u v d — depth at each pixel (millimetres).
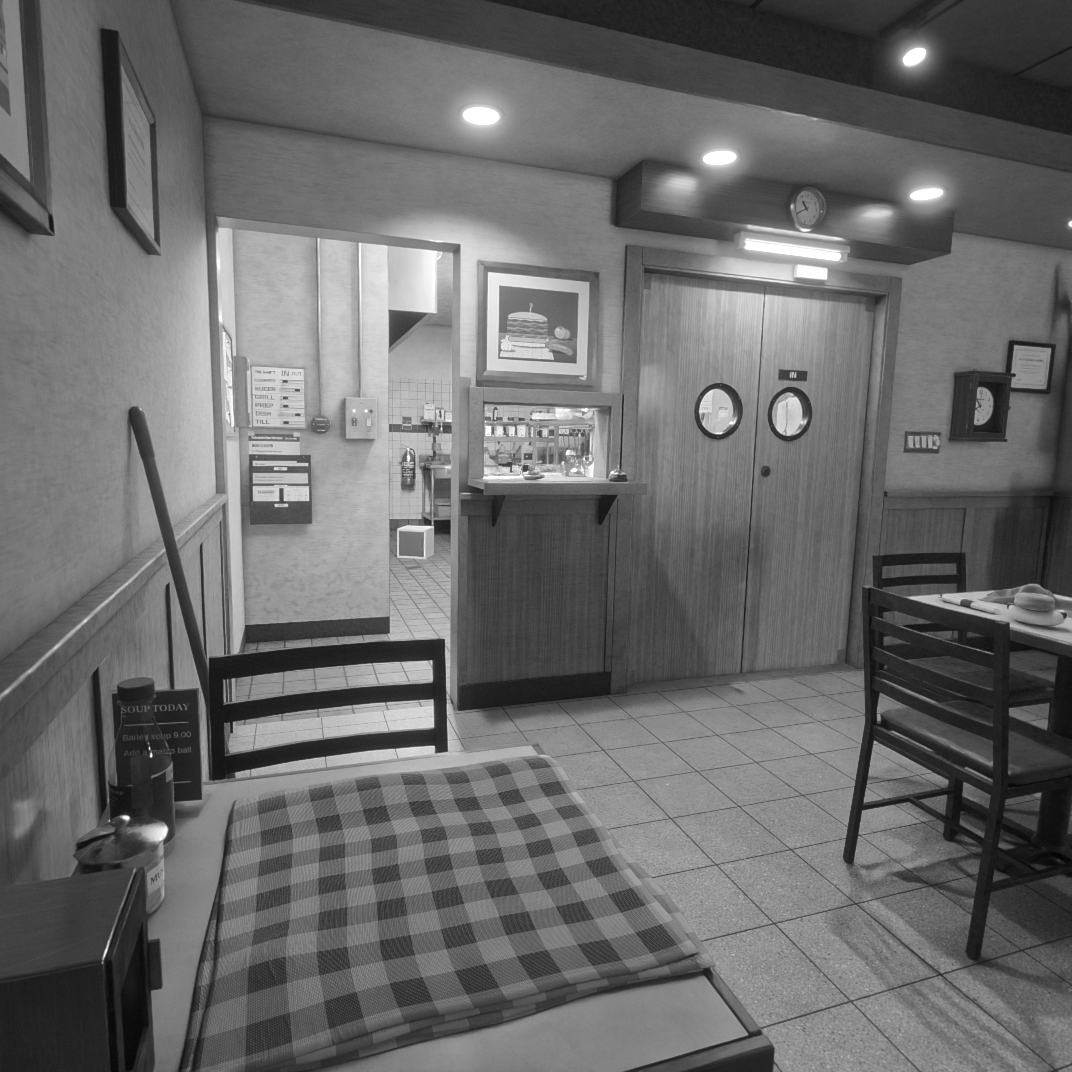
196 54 2173
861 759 2067
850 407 3779
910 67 2600
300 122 2630
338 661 1325
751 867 2066
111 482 1181
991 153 2767
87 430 1050
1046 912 1894
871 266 3639
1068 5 2316
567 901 735
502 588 3202
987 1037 1487
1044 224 3625
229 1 1903
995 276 3918
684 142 2732
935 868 2081
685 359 3421
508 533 3176
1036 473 4222
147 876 699
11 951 428
